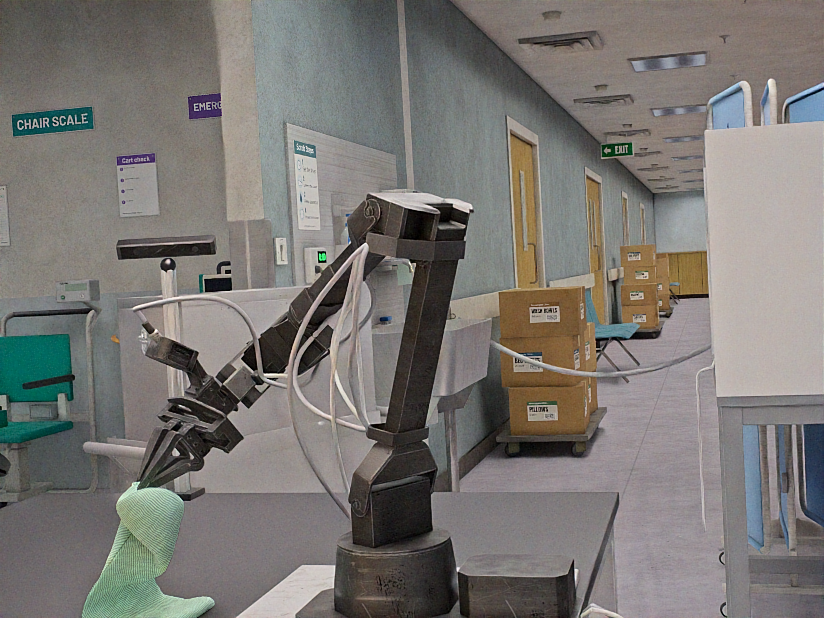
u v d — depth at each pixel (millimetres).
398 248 1080
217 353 2534
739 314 2404
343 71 4218
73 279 5510
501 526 1601
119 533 1221
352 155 4241
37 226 5549
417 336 1112
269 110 3486
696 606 3487
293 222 3610
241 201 3422
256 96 3391
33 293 5574
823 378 2367
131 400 2621
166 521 1213
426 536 1180
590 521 1601
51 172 5513
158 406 2548
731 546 2448
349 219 1126
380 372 3864
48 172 5517
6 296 5616
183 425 1257
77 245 5495
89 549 1601
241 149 3413
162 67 5327
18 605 1338
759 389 2401
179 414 1328
